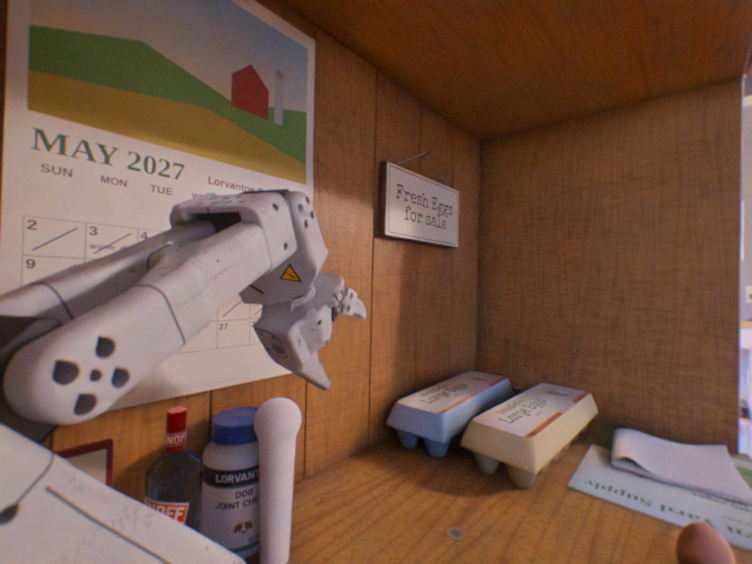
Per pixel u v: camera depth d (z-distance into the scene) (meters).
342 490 0.448
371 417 0.576
